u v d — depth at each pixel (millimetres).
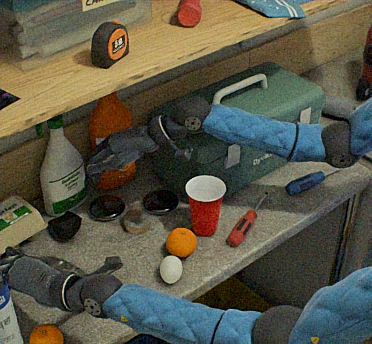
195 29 1240
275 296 2125
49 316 1207
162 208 1424
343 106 1689
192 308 969
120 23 1120
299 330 856
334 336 824
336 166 1300
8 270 1104
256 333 901
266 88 1520
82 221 1418
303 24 1846
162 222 1415
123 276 1290
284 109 1456
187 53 1161
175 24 1258
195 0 1248
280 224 1407
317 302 846
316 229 1830
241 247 1353
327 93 1839
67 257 1331
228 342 921
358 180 1525
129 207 1454
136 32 1232
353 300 798
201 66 1654
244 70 1749
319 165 1571
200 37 1212
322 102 1531
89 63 1135
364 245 1701
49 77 1099
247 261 1342
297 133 1299
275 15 1283
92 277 1041
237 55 1705
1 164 1370
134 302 993
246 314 947
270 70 1589
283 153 1302
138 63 1132
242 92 1505
